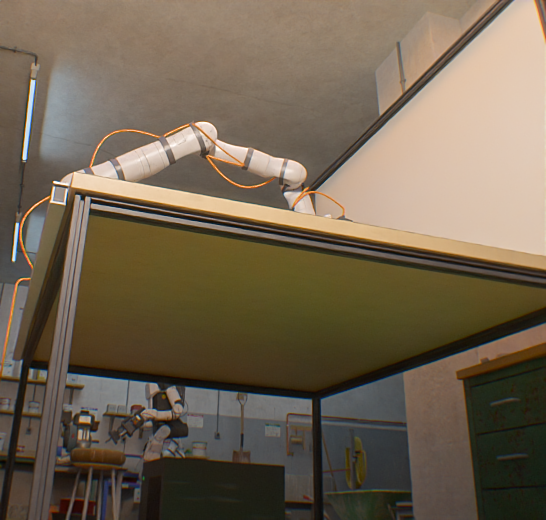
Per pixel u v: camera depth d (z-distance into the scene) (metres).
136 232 1.370
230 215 1.273
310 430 8.652
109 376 2.620
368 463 8.675
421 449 3.008
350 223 1.345
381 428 8.955
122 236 1.393
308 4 3.686
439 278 1.524
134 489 7.753
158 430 5.305
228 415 8.468
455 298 1.647
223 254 1.454
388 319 1.833
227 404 8.530
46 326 2.093
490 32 2.179
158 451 5.252
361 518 5.210
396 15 3.722
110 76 4.383
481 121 2.144
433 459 2.908
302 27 3.858
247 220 1.288
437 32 3.620
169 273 1.582
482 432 2.444
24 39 4.085
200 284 1.642
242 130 4.891
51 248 1.439
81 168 5.549
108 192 1.218
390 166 2.661
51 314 1.964
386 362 2.298
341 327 1.925
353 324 1.892
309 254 1.429
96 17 3.874
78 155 5.354
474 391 2.535
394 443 8.902
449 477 2.777
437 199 2.305
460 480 2.705
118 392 8.220
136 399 8.242
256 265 1.504
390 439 8.912
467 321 1.820
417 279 1.536
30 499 0.963
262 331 2.005
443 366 2.972
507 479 2.269
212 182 5.649
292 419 8.675
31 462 7.005
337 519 8.229
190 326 1.995
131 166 1.956
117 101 4.639
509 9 2.101
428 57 3.582
